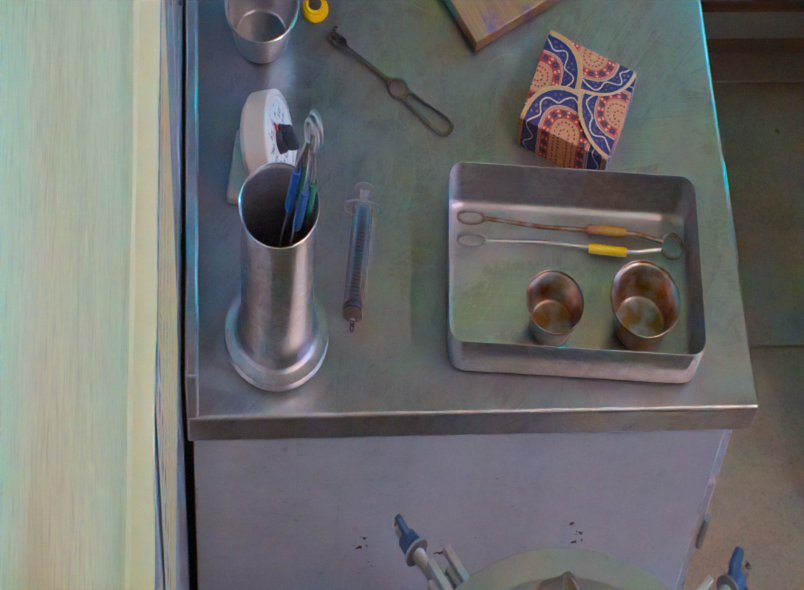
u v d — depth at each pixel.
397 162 2.027
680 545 2.128
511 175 1.984
